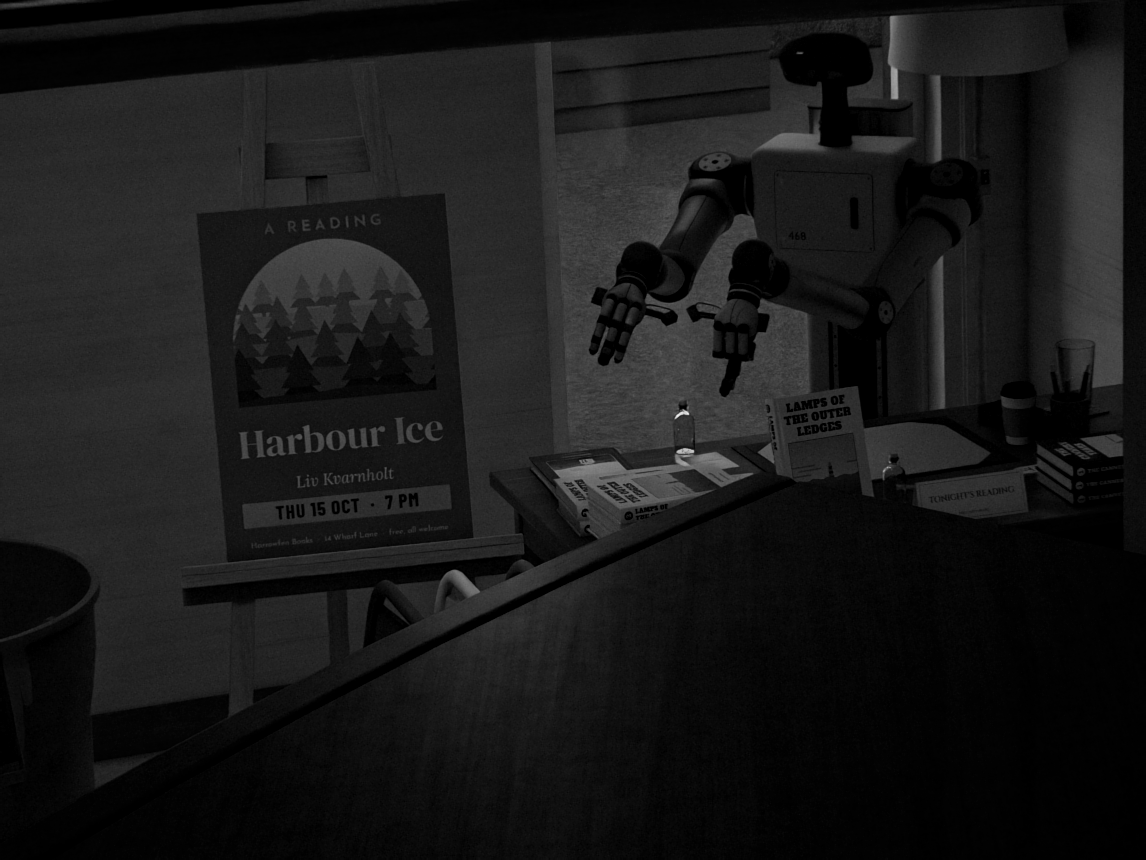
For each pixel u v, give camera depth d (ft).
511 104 22.994
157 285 22.556
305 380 18.903
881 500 1.377
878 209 21.482
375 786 1.113
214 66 8.169
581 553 1.330
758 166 21.705
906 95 24.180
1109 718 1.141
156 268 22.524
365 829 1.080
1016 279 24.507
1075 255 23.729
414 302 18.972
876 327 20.743
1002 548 1.313
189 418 22.857
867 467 19.380
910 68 22.817
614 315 19.520
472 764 1.127
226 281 18.801
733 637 1.232
